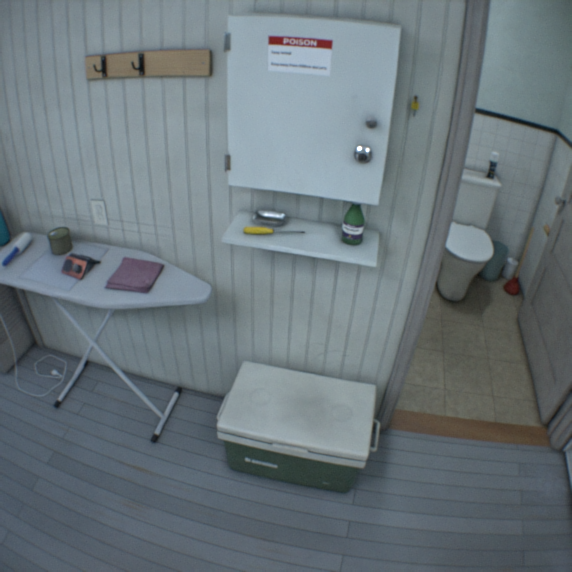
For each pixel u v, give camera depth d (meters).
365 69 1.041
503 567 1.472
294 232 1.462
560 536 1.546
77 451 1.910
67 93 1.452
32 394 2.147
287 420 1.721
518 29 2.279
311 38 1.022
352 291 1.693
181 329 2.039
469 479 1.872
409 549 1.599
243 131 1.221
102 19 1.255
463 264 2.682
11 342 2.116
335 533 1.676
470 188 2.850
